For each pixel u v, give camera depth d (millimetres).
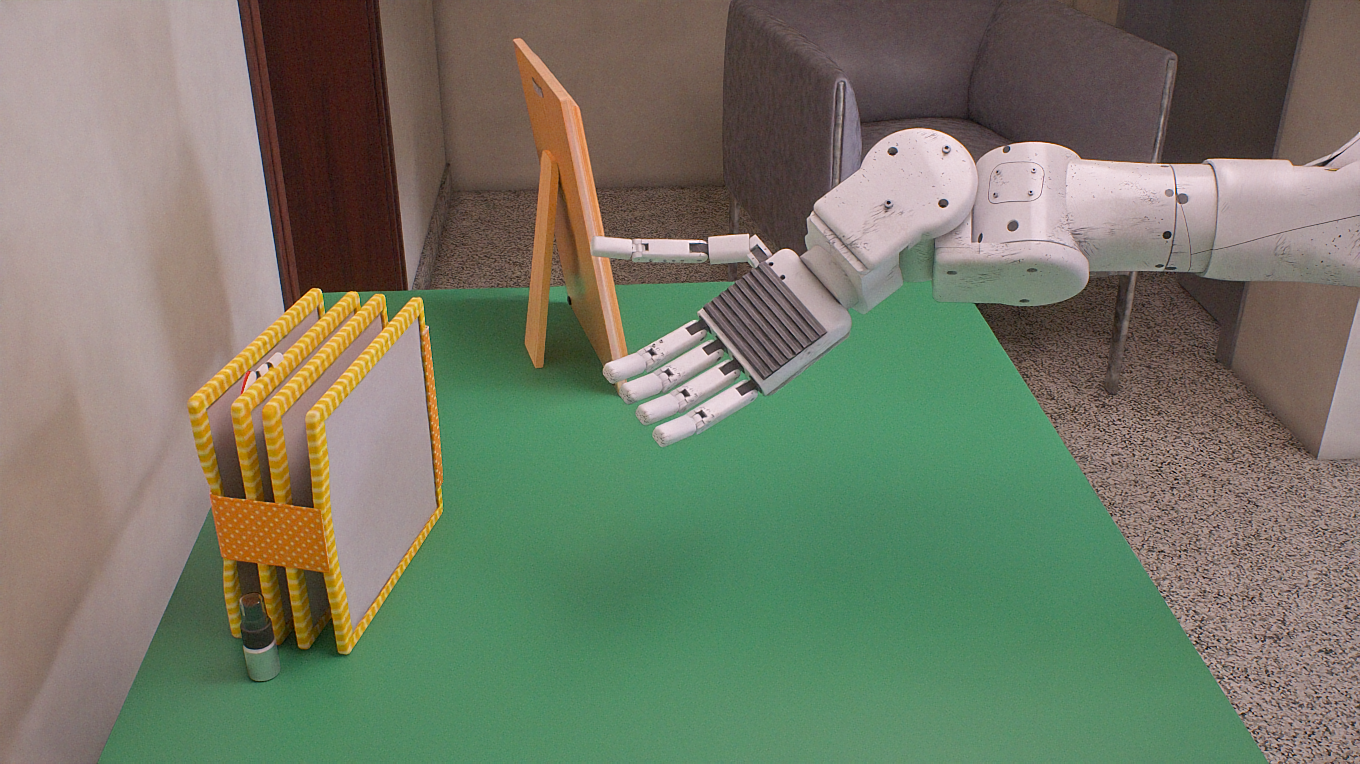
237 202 1603
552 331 1436
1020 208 923
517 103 3835
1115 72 2567
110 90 1190
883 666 947
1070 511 1124
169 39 1362
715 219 3736
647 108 3867
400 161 2972
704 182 3984
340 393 899
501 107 3837
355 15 2603
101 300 1153
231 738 882
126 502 1198
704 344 956
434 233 3460
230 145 1579
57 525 1045
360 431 942
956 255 918
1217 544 2327
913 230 909
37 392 1016
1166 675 938
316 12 2596
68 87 1095
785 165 2625
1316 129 2547
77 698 1074
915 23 2924
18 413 982
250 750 872
